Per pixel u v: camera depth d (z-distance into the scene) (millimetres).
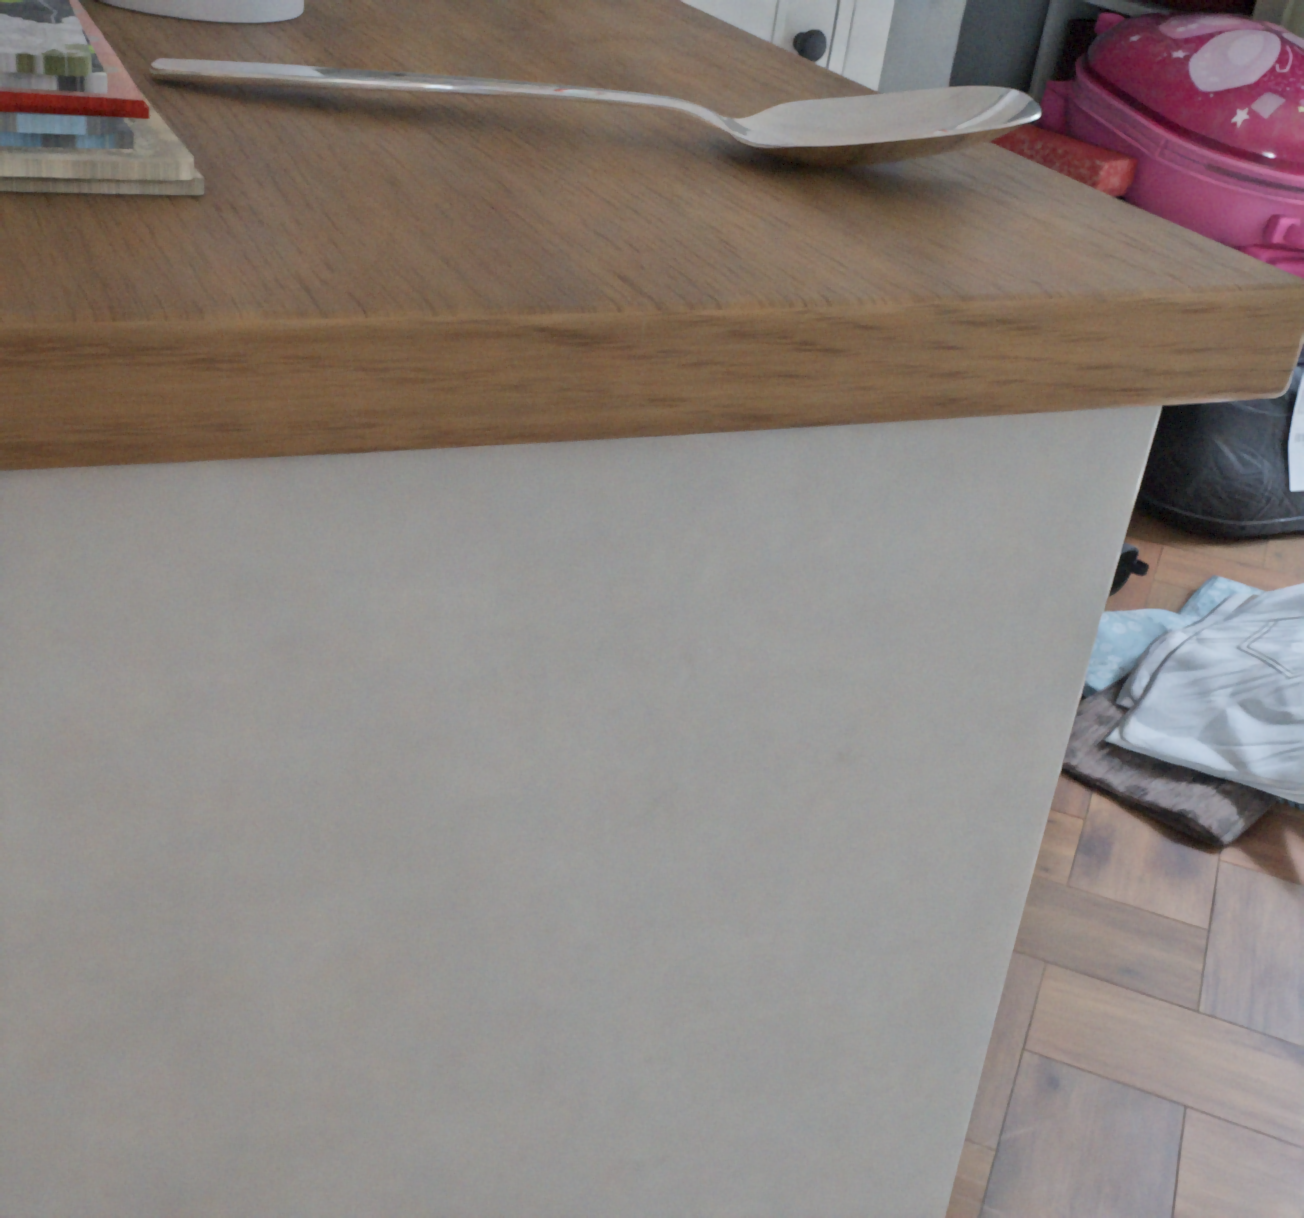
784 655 473
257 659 408
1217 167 2126
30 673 387
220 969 445
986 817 535
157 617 393
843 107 556
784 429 439
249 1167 479
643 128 549
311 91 537
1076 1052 1343
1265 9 2603
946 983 563
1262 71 2154
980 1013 577
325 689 419
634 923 496
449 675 432
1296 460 2206
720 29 719
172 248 389
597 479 423
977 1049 585
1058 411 458
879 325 421
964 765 521
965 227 487
